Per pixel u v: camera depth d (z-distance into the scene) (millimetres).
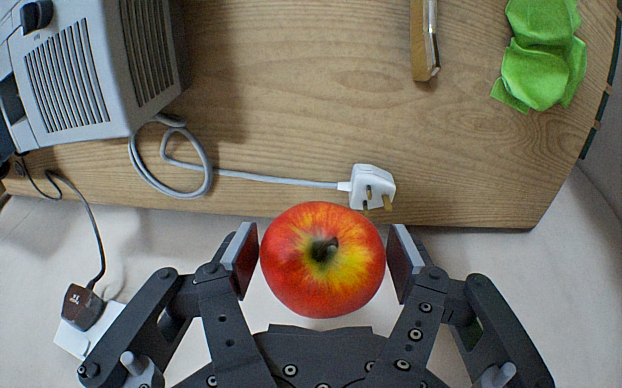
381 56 201
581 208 403
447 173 280
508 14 140
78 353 169
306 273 114
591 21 92
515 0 127
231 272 98
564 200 426
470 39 172
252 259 124
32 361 158
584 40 116
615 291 207
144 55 137
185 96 239
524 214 314
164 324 87
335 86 226
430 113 233
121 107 130
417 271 92
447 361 217
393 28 181
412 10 162
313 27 189
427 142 256
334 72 217
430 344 53
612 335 148
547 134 217
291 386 51
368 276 109
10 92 118
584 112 178
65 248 313
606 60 112
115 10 95
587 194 453
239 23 188
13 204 388
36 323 202
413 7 158
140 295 76
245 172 304
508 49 166
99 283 277
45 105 120
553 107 192
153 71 153
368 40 192
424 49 162
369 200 284
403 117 240
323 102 238
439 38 179
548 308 237
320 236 116
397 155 272
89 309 199
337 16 180
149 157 295
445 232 361
